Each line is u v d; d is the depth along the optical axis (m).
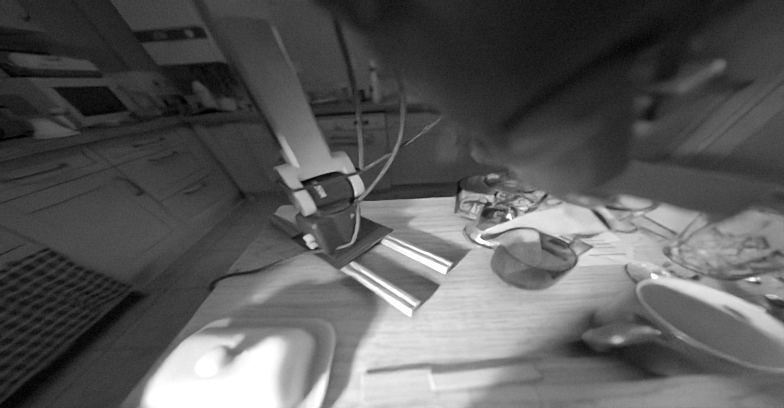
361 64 1.554
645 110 0.119
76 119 0.893
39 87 0.874
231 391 0.168
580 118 0.071
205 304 0.290
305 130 0.242
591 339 0.184
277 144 0.251
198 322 0.268
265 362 0.184
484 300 0.272
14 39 1.078
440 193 1.806
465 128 0.083
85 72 1.047
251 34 0.191
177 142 1.283
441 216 0.440
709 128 1.339
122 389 0.726
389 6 0.054
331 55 1.512
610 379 0.196
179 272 1.185
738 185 0.096
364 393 0.194
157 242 1.135
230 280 0.324
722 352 0.180
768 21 1.106
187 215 1.305
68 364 0.804
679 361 0.166
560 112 0.076
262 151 1.484
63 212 0.820
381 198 1.790
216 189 1.550
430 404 0.188
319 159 0.261
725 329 0.182
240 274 0.328
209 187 1.491
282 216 0.476
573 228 0.210
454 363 0.214
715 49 1.288
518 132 0.084
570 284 0.284
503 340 0.230
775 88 1.106
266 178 1.658
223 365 0.173
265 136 1.403
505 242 0.259
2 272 0.629
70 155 0.851
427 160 1.564
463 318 0.253
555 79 0.056
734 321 0.178
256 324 0.251
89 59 1.345
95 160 0.916
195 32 1.204
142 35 1.211
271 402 0.166
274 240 0.403
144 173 1.102
